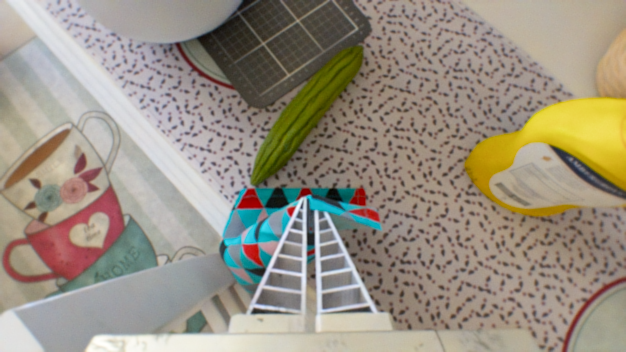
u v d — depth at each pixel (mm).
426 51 390
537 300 337
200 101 373
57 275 1041
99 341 101
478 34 395
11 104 1150
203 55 384
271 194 352
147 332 223
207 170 357
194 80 378
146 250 1060
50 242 1060
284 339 101
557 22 402
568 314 334
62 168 1108
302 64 381
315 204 189
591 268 344
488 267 342
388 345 99
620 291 340
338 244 165
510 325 331
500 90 382
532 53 393
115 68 378
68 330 183
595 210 356
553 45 395
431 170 362
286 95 376
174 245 1065
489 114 376
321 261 153
